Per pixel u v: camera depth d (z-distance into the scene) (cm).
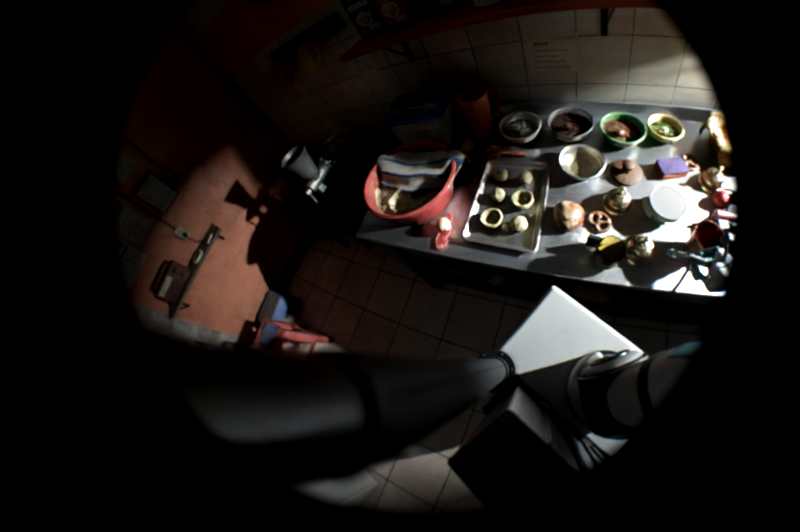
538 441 18.1
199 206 150.1
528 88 93.8
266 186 199.4
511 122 99.7
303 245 239.2
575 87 84.3
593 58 71.3
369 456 5.9
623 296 97.7
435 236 87.5
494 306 144.0
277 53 115.9
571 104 88.4
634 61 64.4
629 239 57.1
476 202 87.1
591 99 85.3
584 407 28.5
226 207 169.3
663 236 54.9
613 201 63.6
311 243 242.7
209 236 148.7
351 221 236.4
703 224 44.2
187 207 142.1
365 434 6.1
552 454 36.1
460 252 80.2
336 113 152.2
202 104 142.0
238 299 179.5
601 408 23.6
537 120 91.8
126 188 103.2
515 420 20.3
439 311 155.9
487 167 93.9
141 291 111.5
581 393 28.4
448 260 91.7
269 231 205.2
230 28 107.4
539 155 88.7
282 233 217.3
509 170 90.4
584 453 23.7
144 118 107.8
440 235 85.8
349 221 218.9
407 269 183.2
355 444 5.6
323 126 169.9
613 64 69.4
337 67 117.7
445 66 99.2
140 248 112.7
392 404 7.5
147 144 112.6
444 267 147.1
